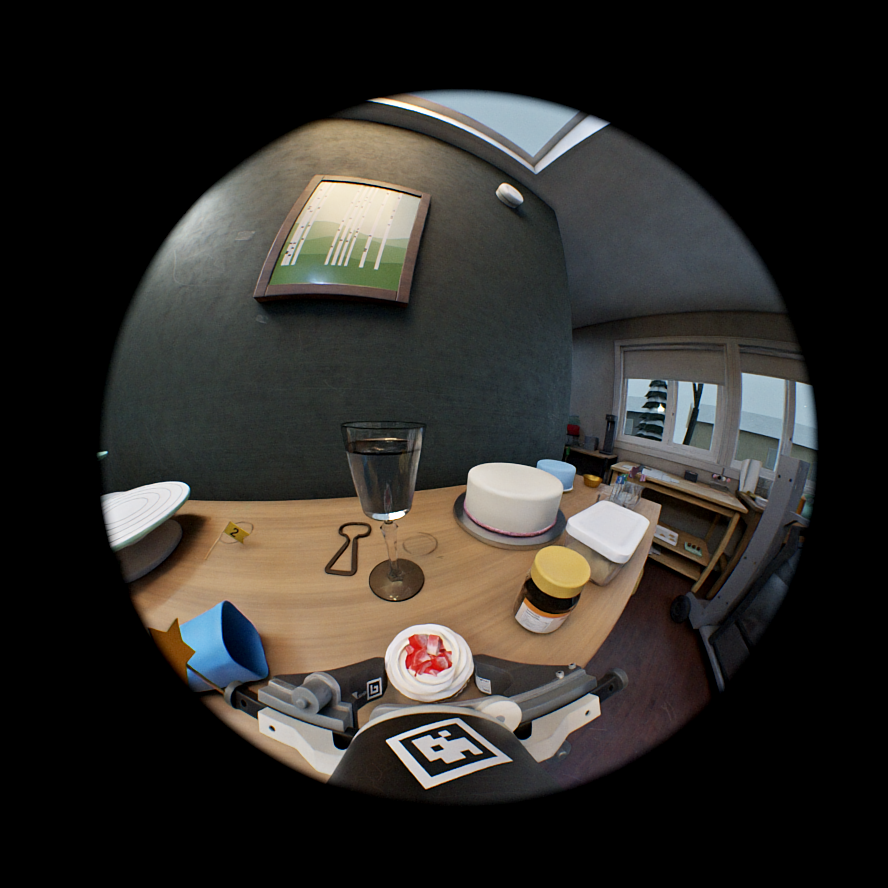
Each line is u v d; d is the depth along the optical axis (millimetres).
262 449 266
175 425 120
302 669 55
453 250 344
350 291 262
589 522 222
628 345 1341
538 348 559
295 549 191
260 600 95
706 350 622
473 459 526
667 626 363
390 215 225
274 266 157
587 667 371
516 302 477
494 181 282
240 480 243
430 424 443
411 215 245
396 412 399
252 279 150
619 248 521
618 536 180
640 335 1184
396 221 239
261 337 212
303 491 328
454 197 272
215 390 178
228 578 91
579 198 305
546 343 574
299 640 79
